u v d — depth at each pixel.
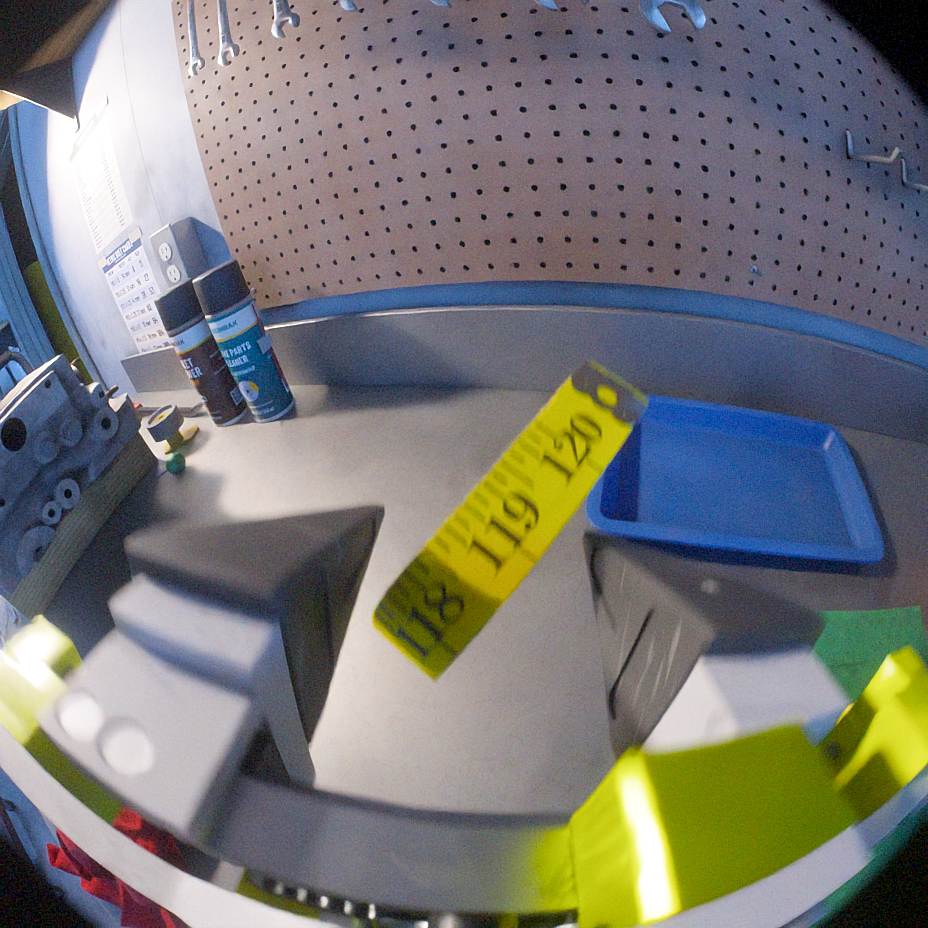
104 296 0.594
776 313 0.296
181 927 0.069
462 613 0.077
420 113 0.262
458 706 0.214
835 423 0.314
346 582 0.072
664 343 0.351
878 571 0.189
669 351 0.354
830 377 0.287
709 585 0.056
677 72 0.167
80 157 0.335
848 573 0.201
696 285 0.298
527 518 0.084
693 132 0.203
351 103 0.263
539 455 0.089
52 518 0.262
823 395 0.303
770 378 0.323
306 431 0.464
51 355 1.166
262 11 0.173
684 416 0.352
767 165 0.191
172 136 0.319
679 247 0.285
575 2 0.146
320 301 0.473
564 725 0.194
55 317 1.296
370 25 0.195
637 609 0.061
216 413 0.501
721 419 0.337
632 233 0.290
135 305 0.582
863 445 0.284
